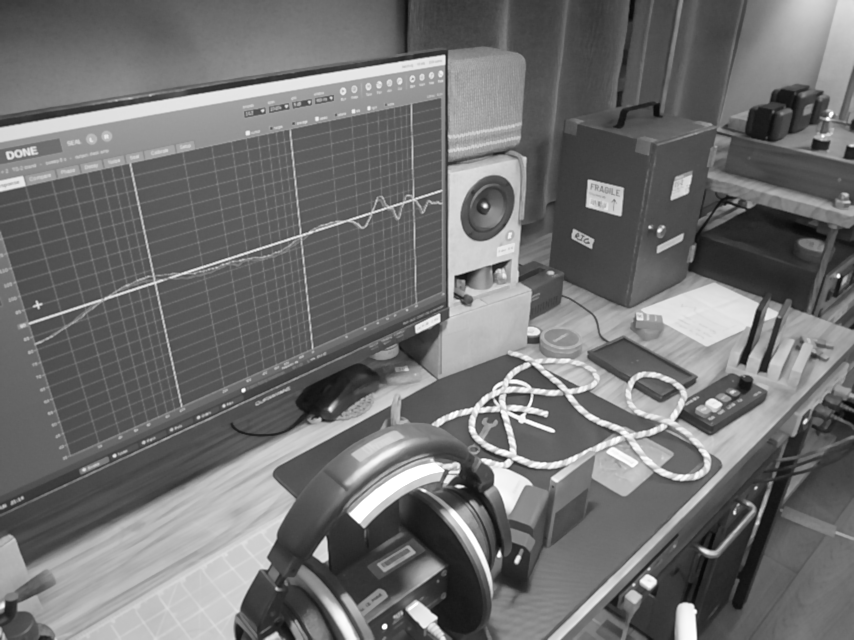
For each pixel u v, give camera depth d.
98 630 0.697
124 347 0.681
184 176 0.666
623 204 1.223
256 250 0.749
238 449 0.943
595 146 1.229
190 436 0.768
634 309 1.291
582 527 0.826
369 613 0.561
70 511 0.840
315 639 0.515
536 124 1.337
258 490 0.877
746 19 1.904
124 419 0.707
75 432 0.675
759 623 1.572
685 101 1.757
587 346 1.179
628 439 0.931
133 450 0.726
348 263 0.846
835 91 2.406
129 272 0.660
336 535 0.576
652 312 1.281
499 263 1.123
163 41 0.864
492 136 0.977
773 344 1.067
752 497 1.354
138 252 0.659
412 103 0.831
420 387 1.072
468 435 0.969
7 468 0.639
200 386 0.757
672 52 1.383
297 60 1.003
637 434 0.955
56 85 0.799
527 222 1.439
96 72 0.824
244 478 0.895
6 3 0.735
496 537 0.638
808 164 1.296
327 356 0.872
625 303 1.288
